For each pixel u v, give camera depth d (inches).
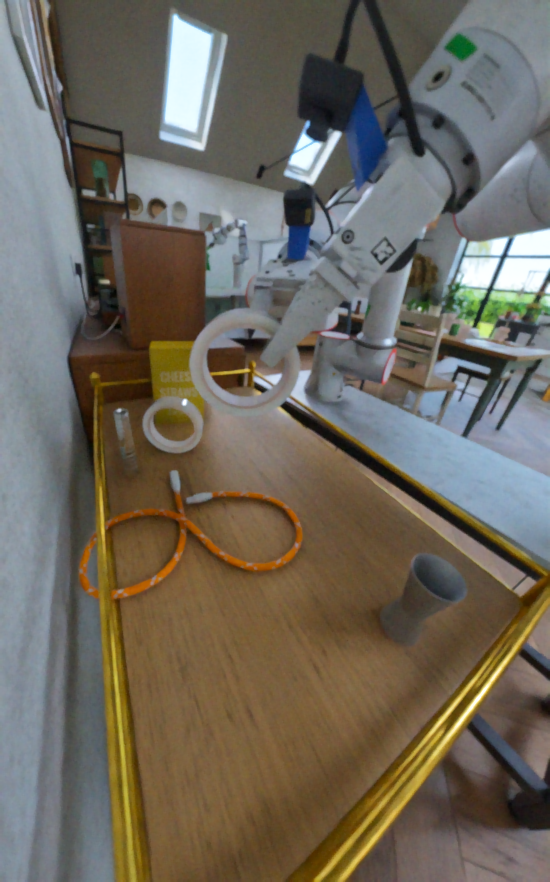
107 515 13.39
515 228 8.76
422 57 132.12
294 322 8.10
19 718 6.03
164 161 151.19
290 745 6.80
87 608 14.49
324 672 8.35
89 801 8.57
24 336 12.51
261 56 118.71
